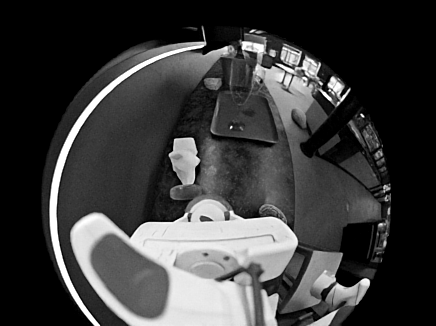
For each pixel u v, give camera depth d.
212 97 0.370
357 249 0.473
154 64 0.087
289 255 0.078
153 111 0.211
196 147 0.328
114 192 0.161
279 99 1.432
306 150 1.157
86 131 0.054
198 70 0.334
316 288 0.264
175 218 0.300
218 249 0.079
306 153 1.186
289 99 1.437
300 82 1.739
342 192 1.072
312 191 1.138
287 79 1.712
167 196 0.311
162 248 0.096
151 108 0.197
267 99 0.354
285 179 0.294
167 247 0.098
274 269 0.083
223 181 0.305
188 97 0.379
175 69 0.178
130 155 0.190
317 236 1.043
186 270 0.088
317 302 0.258
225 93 0.361
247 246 0.098
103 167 0.122
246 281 0.087
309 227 1.077
